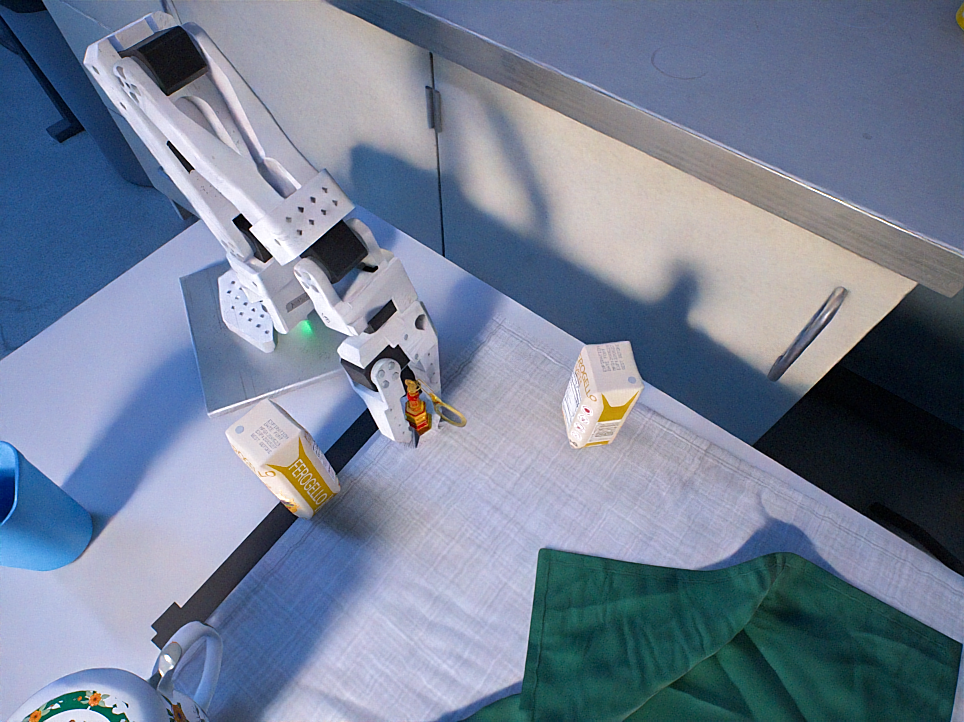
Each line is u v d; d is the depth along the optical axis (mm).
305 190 346
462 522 449
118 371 513
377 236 596
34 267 1528
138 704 286
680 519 453
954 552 1192
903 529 1158
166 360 519
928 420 1249
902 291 470
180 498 457
